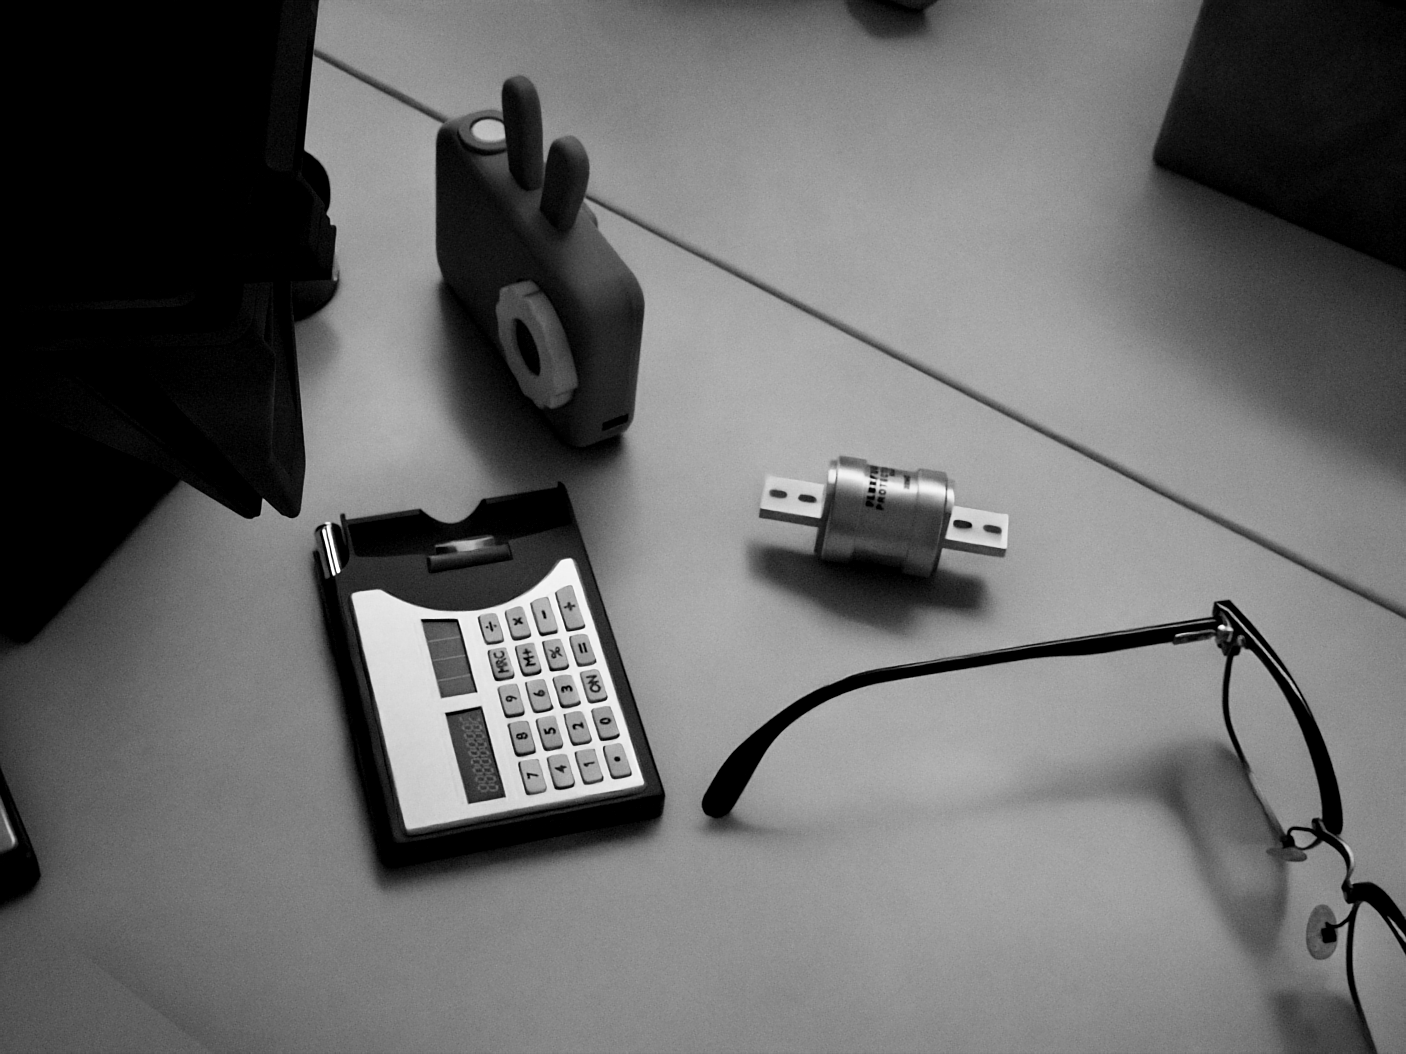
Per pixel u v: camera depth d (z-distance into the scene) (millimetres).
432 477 619
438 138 629
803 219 700
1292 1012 532
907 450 639
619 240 688
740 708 576
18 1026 486
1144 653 598
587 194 701
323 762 556
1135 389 662
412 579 583
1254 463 646
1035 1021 525
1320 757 532
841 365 660
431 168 702
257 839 540
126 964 517
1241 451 649
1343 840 527
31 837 536
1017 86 751
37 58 317
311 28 361
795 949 532
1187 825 563
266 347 354
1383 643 606
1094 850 556
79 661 570
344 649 568
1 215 337
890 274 687
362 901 531
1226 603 561
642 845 547
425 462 623
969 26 770
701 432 638
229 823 543
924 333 671
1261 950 542
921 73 752
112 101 331
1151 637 556
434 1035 511
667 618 593
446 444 628
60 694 563
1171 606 609
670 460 630
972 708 582
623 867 543
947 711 580
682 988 523
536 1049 510
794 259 688
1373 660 602
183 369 357
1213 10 681
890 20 769
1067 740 577
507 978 521
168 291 333
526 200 606
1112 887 550
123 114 335
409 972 520
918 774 567
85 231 339
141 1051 484
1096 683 590
